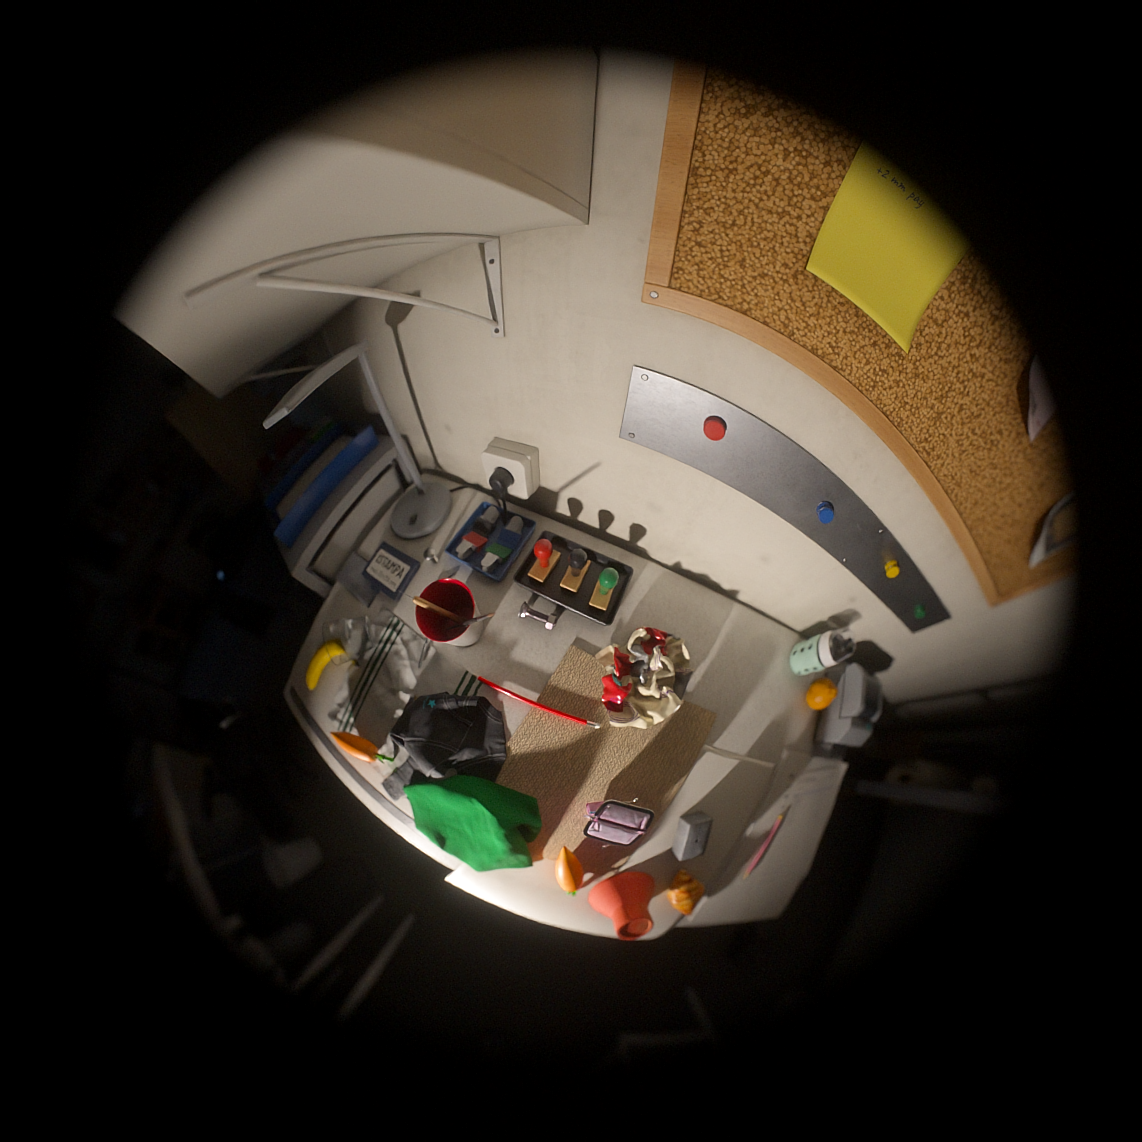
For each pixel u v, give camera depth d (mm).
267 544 669
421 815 214
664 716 287
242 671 702
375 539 463
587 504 429
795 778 215
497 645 377
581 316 174
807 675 330
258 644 858
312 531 342
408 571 413
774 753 262
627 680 342
